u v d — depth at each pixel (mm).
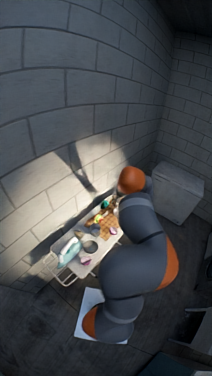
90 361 625
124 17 298
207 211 2156
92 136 862
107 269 266
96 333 309
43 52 282
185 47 805
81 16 203
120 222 411
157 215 2353
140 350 749
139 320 1087
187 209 1863
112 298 263
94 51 435
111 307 281
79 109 645
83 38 332
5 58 192
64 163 785
